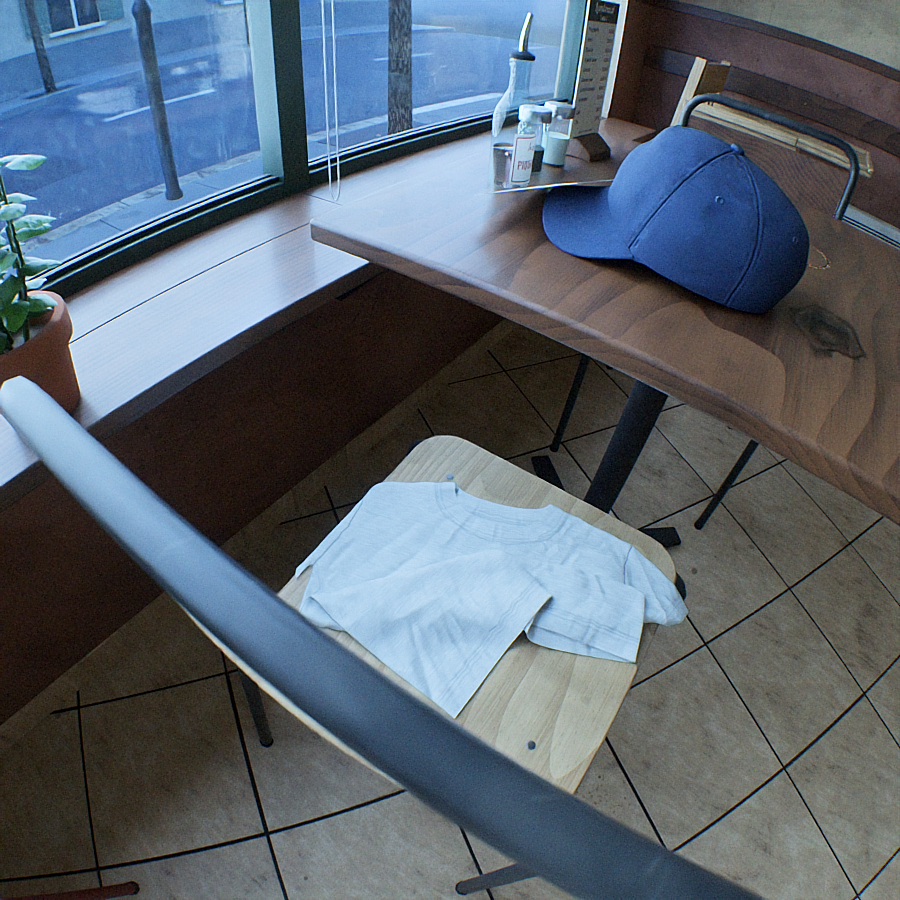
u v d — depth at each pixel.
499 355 1.576
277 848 0.707
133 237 0.711
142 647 0.946
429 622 0.514
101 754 0.794
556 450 1.299
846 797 0.669
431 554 0.584
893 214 1.179
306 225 0.785
